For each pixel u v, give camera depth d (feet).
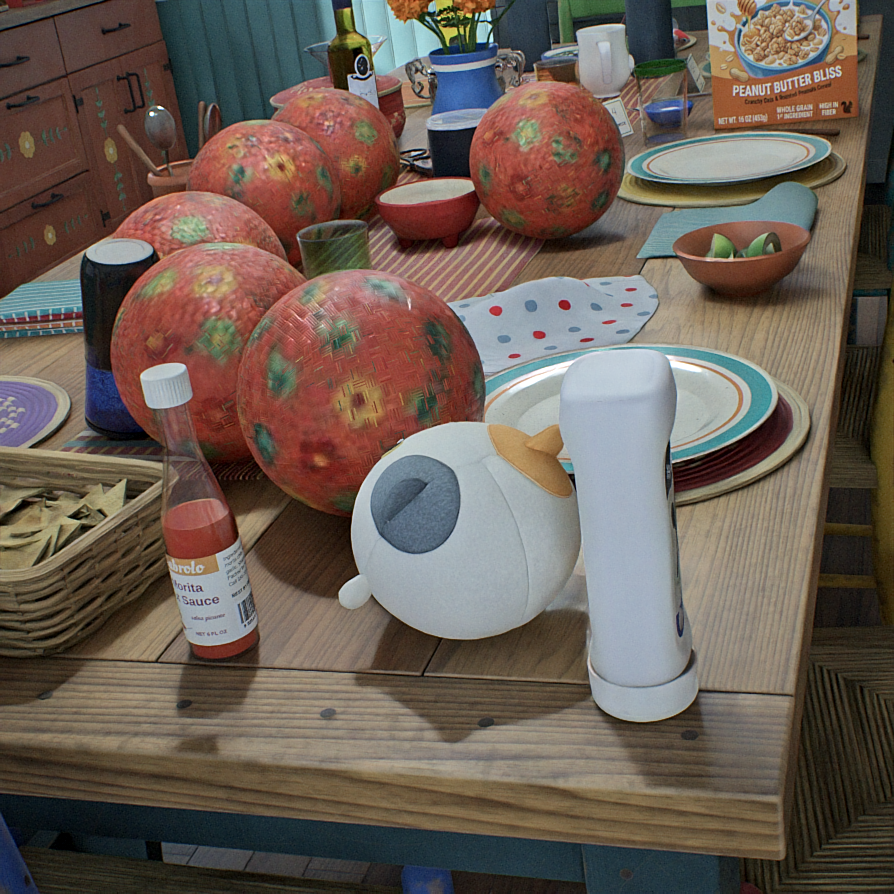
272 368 3.103
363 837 2.930
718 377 3.702
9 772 2.725
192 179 5.229
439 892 3.564
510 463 2.673
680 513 3.188
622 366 2.339
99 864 3.890
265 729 2.614
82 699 2.795
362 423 3.045
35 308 5.080
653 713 2.455
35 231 14.100
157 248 4.096
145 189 16.058
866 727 3.947
